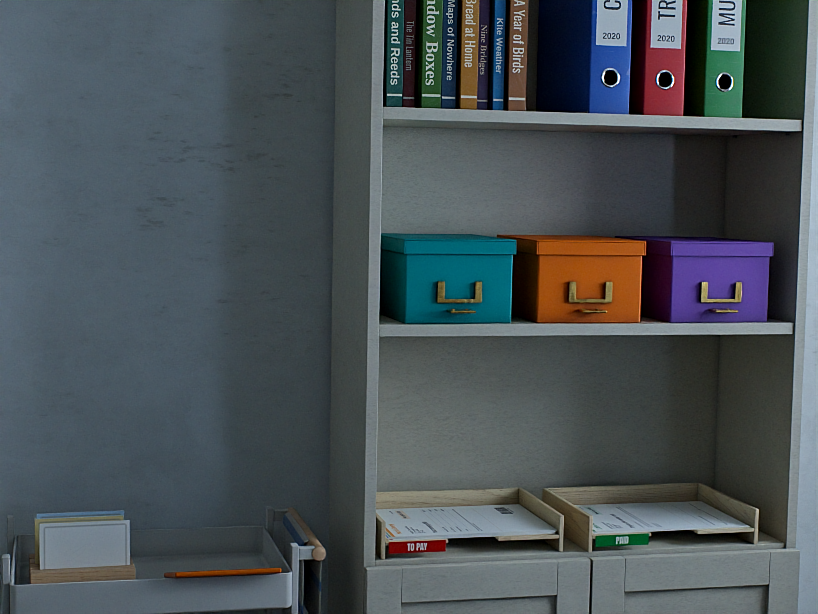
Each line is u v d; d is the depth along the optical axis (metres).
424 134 2.745
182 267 2.697
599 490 2.815
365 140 2.453
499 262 2.508
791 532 2.661
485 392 2.818
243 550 2.718
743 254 2.608
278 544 2.785
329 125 2.738
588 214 2.835
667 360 2.901
